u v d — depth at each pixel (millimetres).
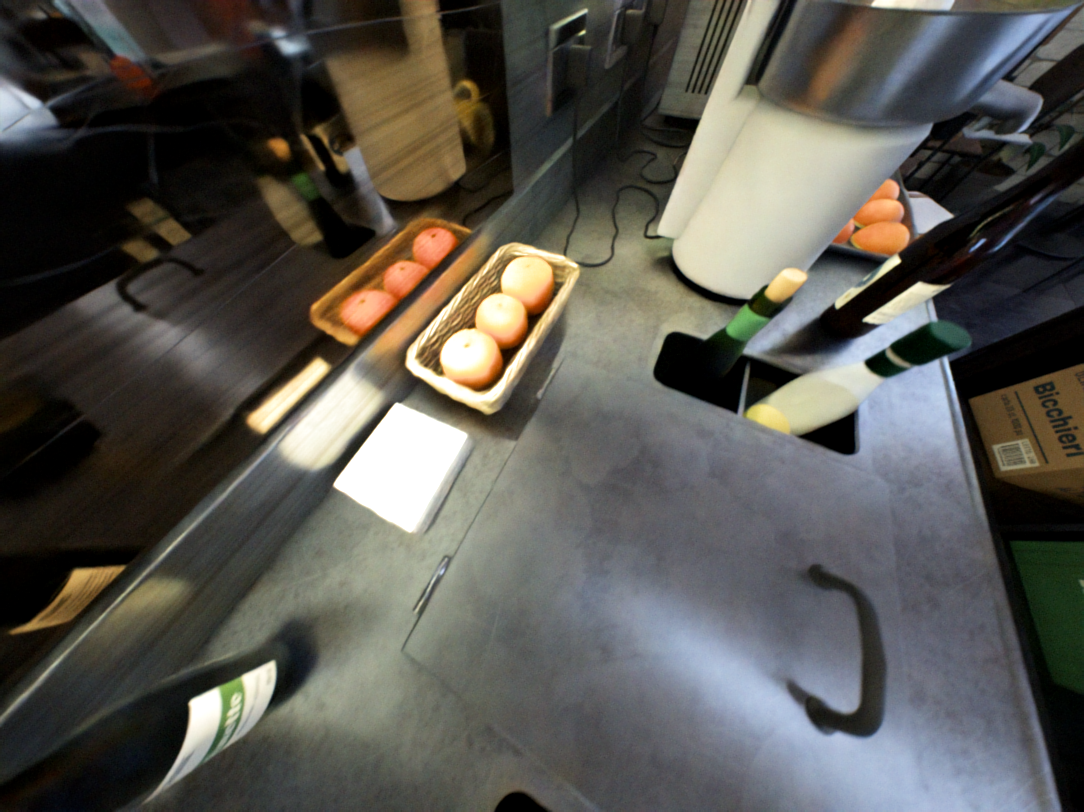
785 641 226
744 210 344
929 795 193
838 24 224
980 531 270
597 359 383
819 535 262
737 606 238
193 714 164
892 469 301
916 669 224
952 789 194
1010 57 211
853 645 223
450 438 307
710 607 238
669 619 235
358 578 265
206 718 169
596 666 221
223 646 243
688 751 198
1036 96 247
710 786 190
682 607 238
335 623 249
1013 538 941
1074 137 1750
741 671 218
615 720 207
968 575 254
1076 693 759
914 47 209
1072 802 671
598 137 593
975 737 206
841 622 231
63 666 167
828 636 227
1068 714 741
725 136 338
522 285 360
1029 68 1650
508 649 228
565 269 396
